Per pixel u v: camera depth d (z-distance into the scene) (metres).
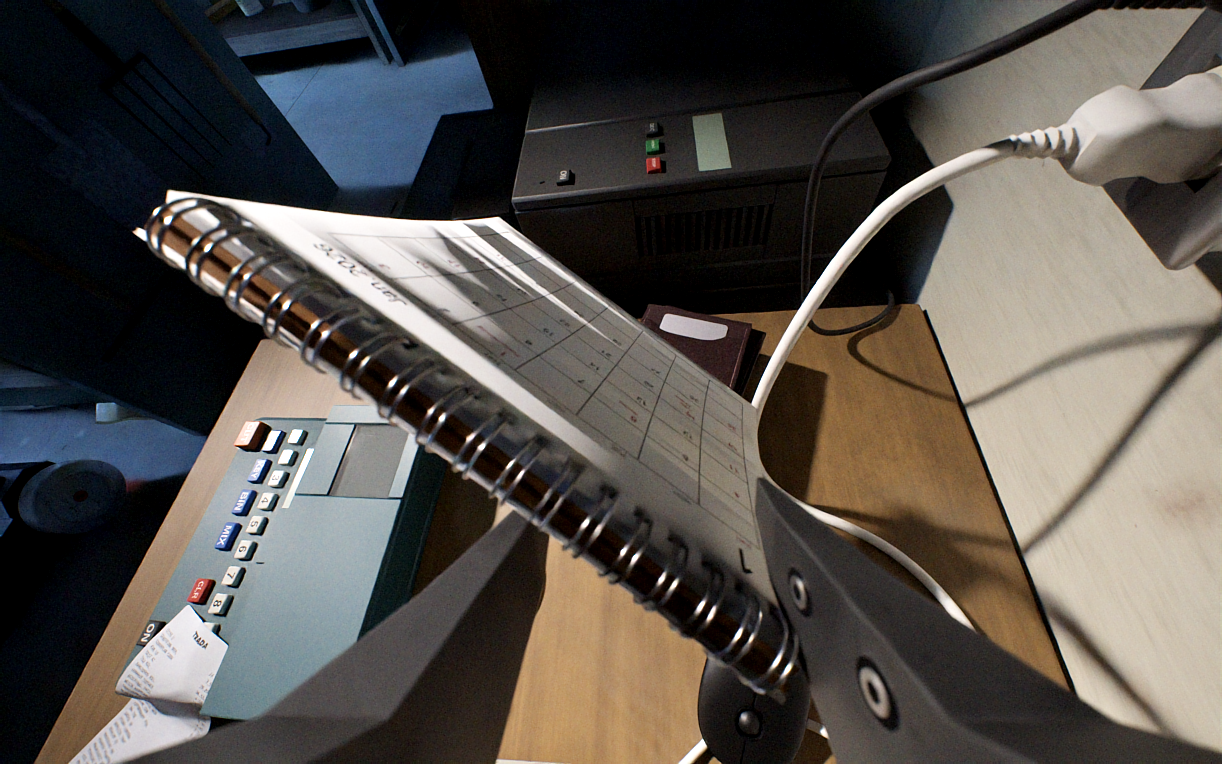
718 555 0.095
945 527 0.315
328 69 2.630
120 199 1.137
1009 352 0.312
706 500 0.114
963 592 0.294
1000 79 0.311
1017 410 0.306
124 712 0.328
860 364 0.388
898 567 0.307
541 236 0.414
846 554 0.073
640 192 0.372
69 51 1.099
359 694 0.054
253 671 0.282
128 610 0.368
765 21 0.474
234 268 0.084
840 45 0.593
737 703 0.264
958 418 0.352
